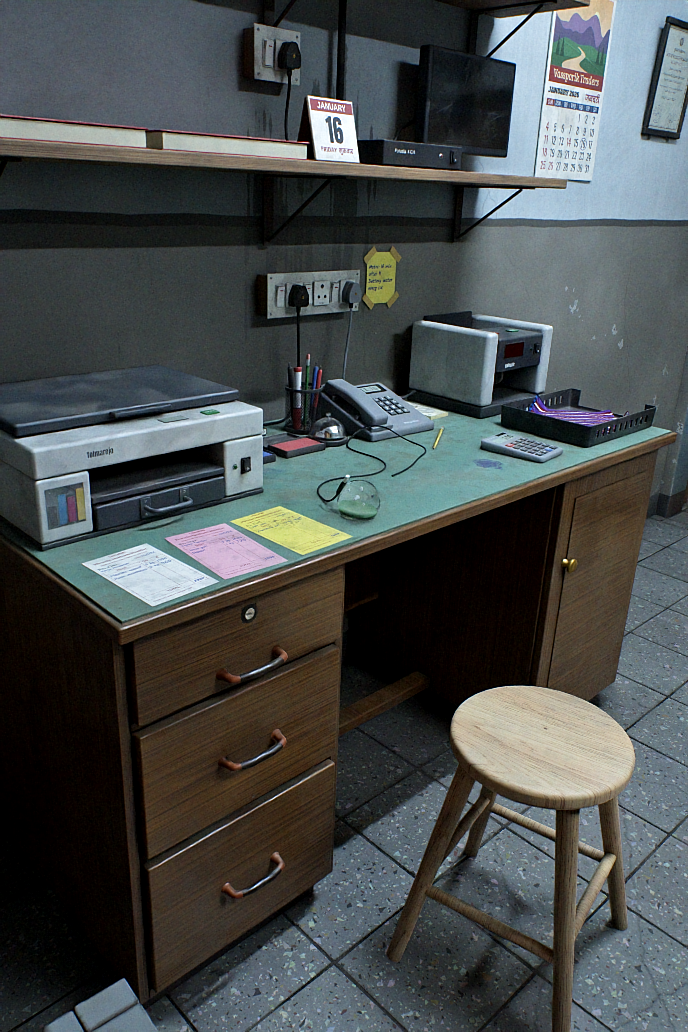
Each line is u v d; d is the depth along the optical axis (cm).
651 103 255.5
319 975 140.9
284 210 174.4
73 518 118.2
